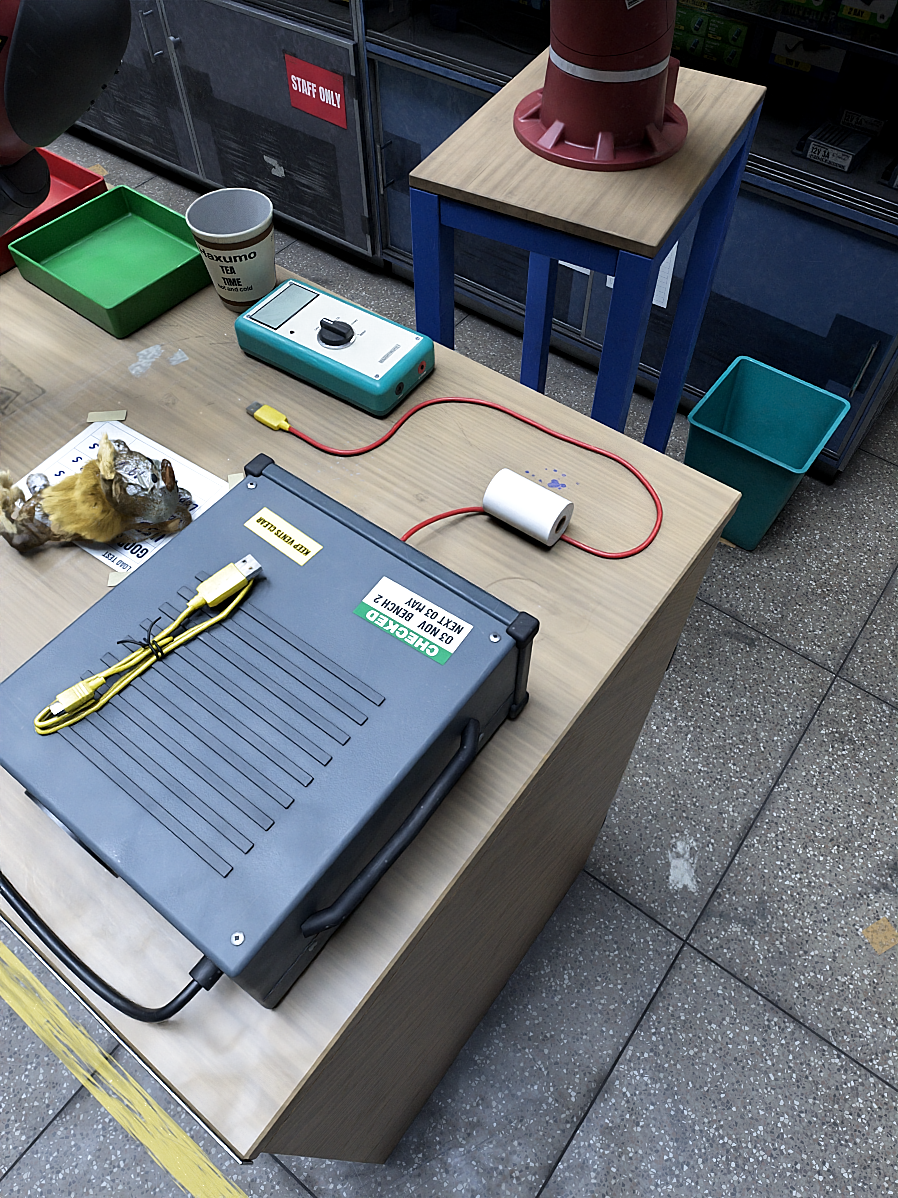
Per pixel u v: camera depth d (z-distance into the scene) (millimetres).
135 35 2210
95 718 437
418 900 483
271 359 732
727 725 1532
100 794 415
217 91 2164
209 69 2127
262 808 411
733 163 1131
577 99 935
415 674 453
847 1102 1191
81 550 629
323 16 1829
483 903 633
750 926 1332
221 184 2416
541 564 620
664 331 1843
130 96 2399
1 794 520
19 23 440
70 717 436
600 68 901
